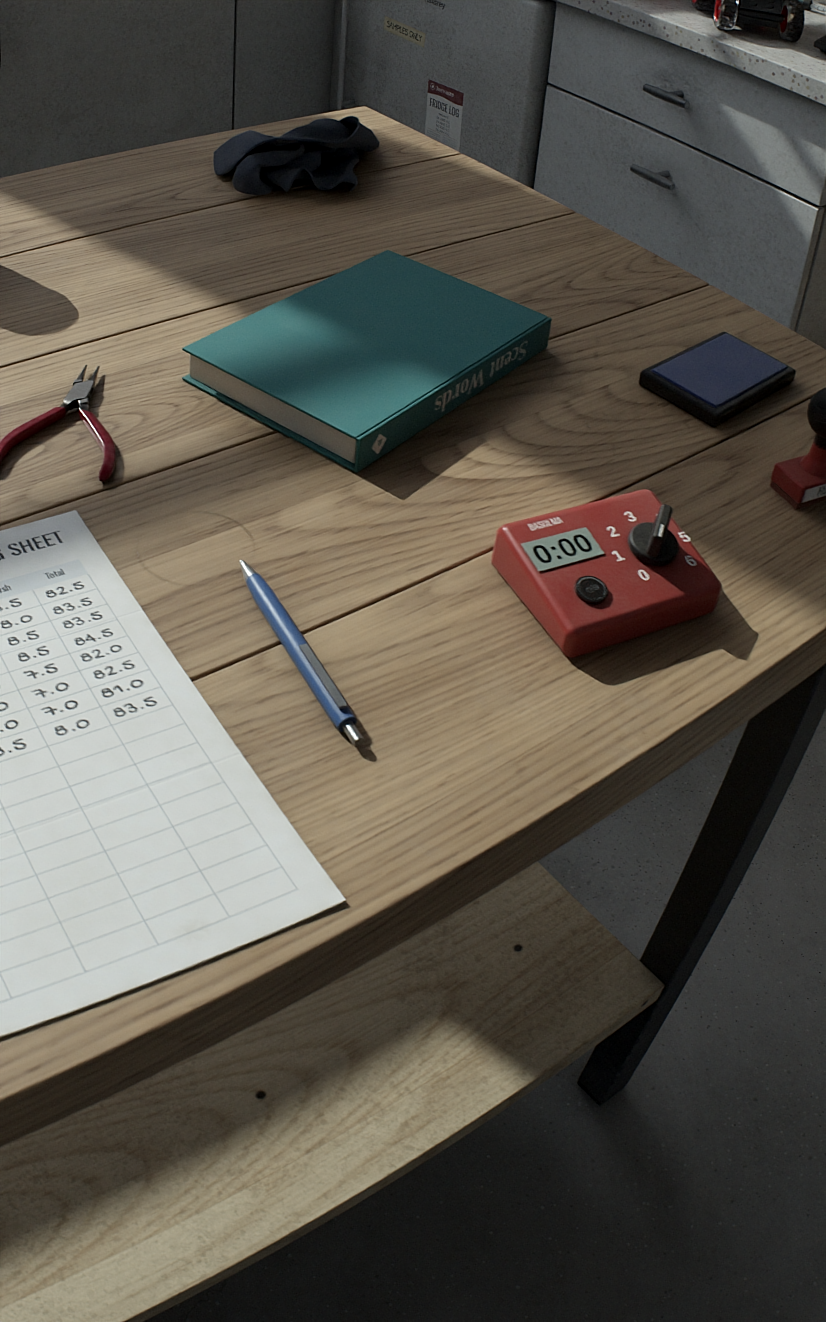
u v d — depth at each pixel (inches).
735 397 31.81
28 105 91.32
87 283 37.04
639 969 44.17
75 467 29.13
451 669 23.82
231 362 31.44
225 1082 40.22
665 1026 53.18
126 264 38.17
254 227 40.73
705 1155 46.99
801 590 25.87
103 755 21.64
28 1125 16.60
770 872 60.89
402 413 29.74
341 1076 40.51
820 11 80.08
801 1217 43.65
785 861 61.46
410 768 21.66
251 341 32.36
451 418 31.38
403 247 39.82
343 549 26.88
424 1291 42.25
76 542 26.71
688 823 64.12
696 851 40.31
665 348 34.88
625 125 79.19
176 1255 34.34
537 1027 42.14
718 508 28.41
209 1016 17.69
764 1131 47.72
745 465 29.96
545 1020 42.39
